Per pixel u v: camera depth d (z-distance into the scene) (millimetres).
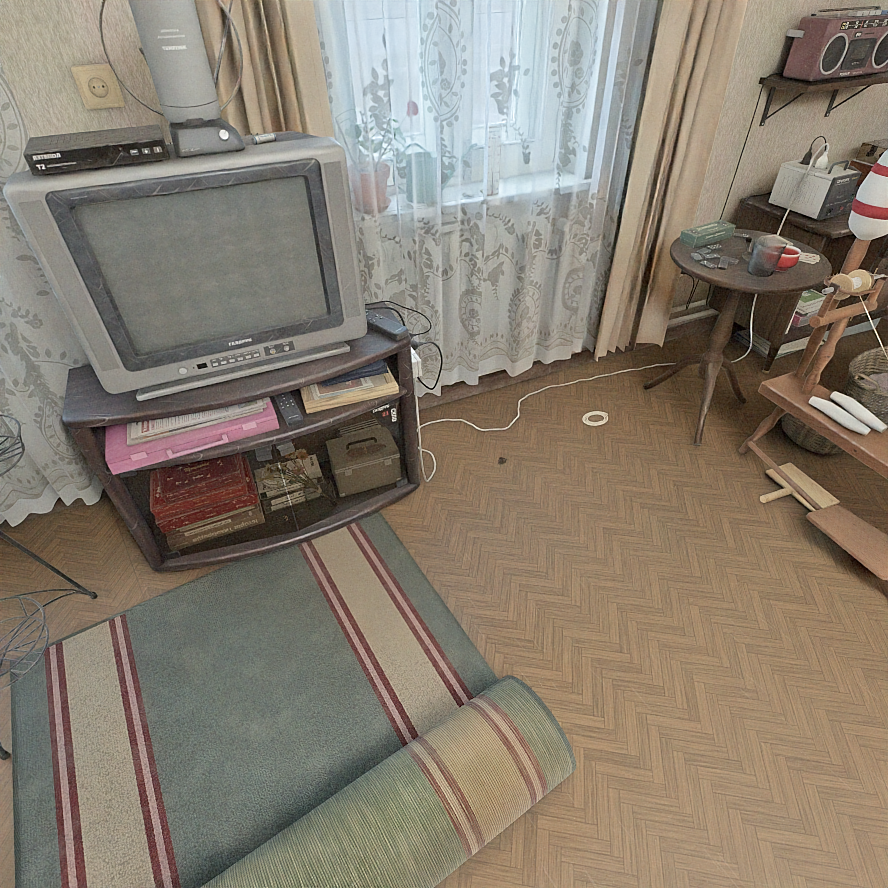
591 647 1443
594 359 2447
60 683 1381
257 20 1218
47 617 1532
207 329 1224
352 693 1352
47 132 1271
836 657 1413
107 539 1736
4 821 1169
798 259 1640
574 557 1659
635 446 2027
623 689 1360
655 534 1720
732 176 2172
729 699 1338
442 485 1892
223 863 1101
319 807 1050
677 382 2324
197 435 1320
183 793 1195
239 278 1184
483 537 1721
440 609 1522
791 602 1534
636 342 2326
